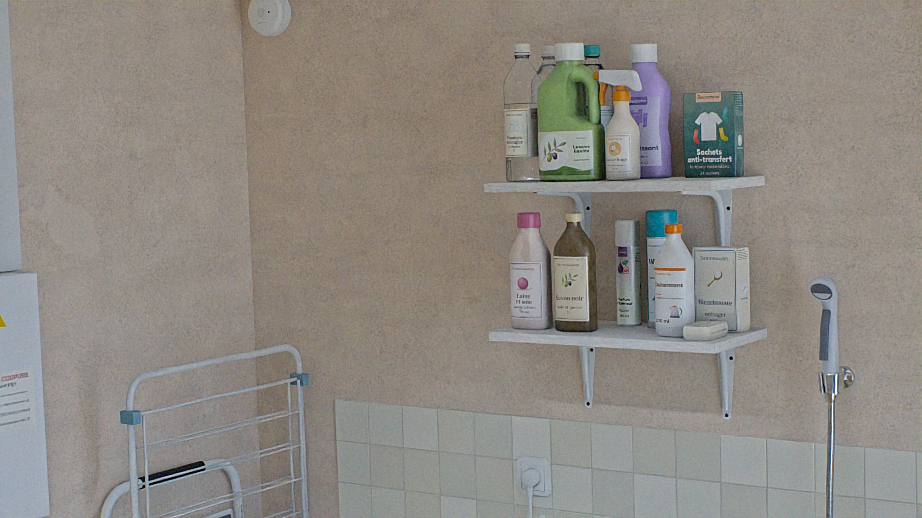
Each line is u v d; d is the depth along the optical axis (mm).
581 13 3240
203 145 3676
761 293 3064
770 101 3020
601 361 3282
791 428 3051
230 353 3766
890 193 2900
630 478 3261
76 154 3357
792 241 3018
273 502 3845
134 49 3490
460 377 3493
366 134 3586
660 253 2971
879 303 2930
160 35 3555
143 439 3284
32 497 3133
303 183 3706
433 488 3555
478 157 3416
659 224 3084
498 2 3354
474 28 3394
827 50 2946
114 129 3445
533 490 3394
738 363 3104
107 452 3446
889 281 2915
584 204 3272
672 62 3131
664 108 3052
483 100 3396
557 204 3312
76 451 3372
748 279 3021
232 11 3750
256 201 3795
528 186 3066
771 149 3027
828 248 2978
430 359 3536
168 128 3581
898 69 2872
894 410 2930
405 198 3538
